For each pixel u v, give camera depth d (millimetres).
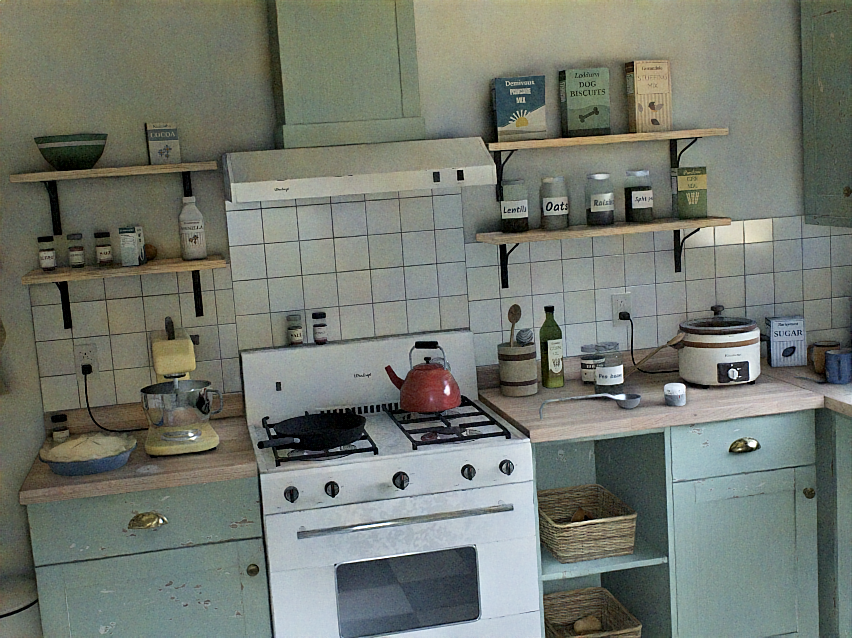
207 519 3061
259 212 3596
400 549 3138
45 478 3040
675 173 3746
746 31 3871
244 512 3080
